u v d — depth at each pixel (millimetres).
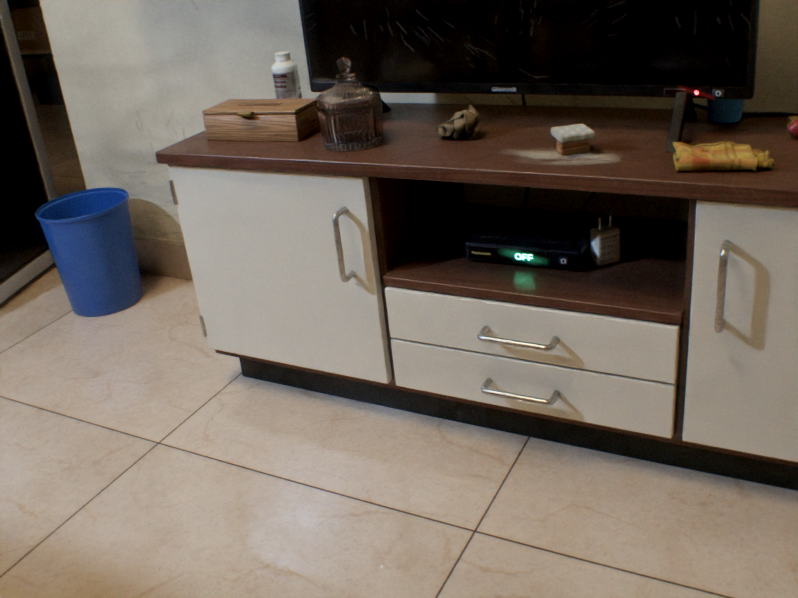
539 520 1164
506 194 1505
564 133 1109
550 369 1210
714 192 978
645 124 1237
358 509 1226
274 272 1392
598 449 1291
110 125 2004
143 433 1469
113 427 1497
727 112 1183
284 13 1637
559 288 1189
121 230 1902
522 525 1158
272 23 1660
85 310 1935
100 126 2022
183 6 1748
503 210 1501
